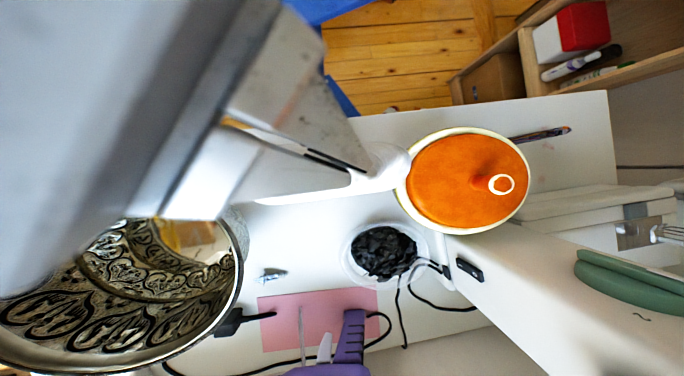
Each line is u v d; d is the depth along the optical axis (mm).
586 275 118
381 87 1028
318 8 245
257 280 253
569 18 546
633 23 549
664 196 231
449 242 218
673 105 531
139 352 147
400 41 1023
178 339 150
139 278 201
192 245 211
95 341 152
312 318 277
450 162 158
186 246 211
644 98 575
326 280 278
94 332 158
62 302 163
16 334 139
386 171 162
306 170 53
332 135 52
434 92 1056
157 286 200
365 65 1013
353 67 1008
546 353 129
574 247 159
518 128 293
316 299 276
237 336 270
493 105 287
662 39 511
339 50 996
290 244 270
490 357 278
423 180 159
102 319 167
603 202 223
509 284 146
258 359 275
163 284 203
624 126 625
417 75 1042
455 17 1044
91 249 189
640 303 99
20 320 144
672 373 76
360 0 250
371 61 1015
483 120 286
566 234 221
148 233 206
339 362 204
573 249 157
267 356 276
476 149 160
